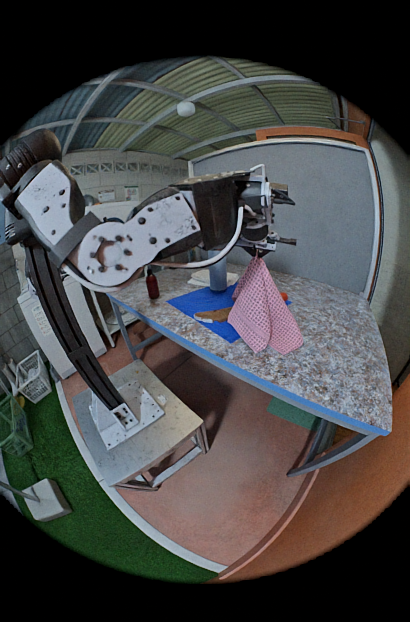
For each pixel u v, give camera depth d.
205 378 1.201
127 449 0.379
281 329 0.431
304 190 0.637
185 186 0.135
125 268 0.128
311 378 0.313
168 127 0.939
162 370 1.295
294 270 0.954
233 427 0.844
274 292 0.398
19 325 1.018
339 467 0.289
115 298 0.835
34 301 0.801
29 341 1.153
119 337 1.729
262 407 0.935
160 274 1.146
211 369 1.275
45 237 0.089
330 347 0.385
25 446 0.443
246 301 0.418
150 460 0.355
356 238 0.563
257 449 0.696
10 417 0.591
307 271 0.897
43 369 1.070
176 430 0.451
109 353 1.497
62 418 0.811
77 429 0.767
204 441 0.586
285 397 0.325
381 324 0.724
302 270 0.916
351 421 0.198
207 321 0.546
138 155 1.358
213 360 0.455
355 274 0.662
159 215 0.127
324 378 0.303
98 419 0.398
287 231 0.862
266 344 0.405
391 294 0.594
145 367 0.704
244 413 0.918
